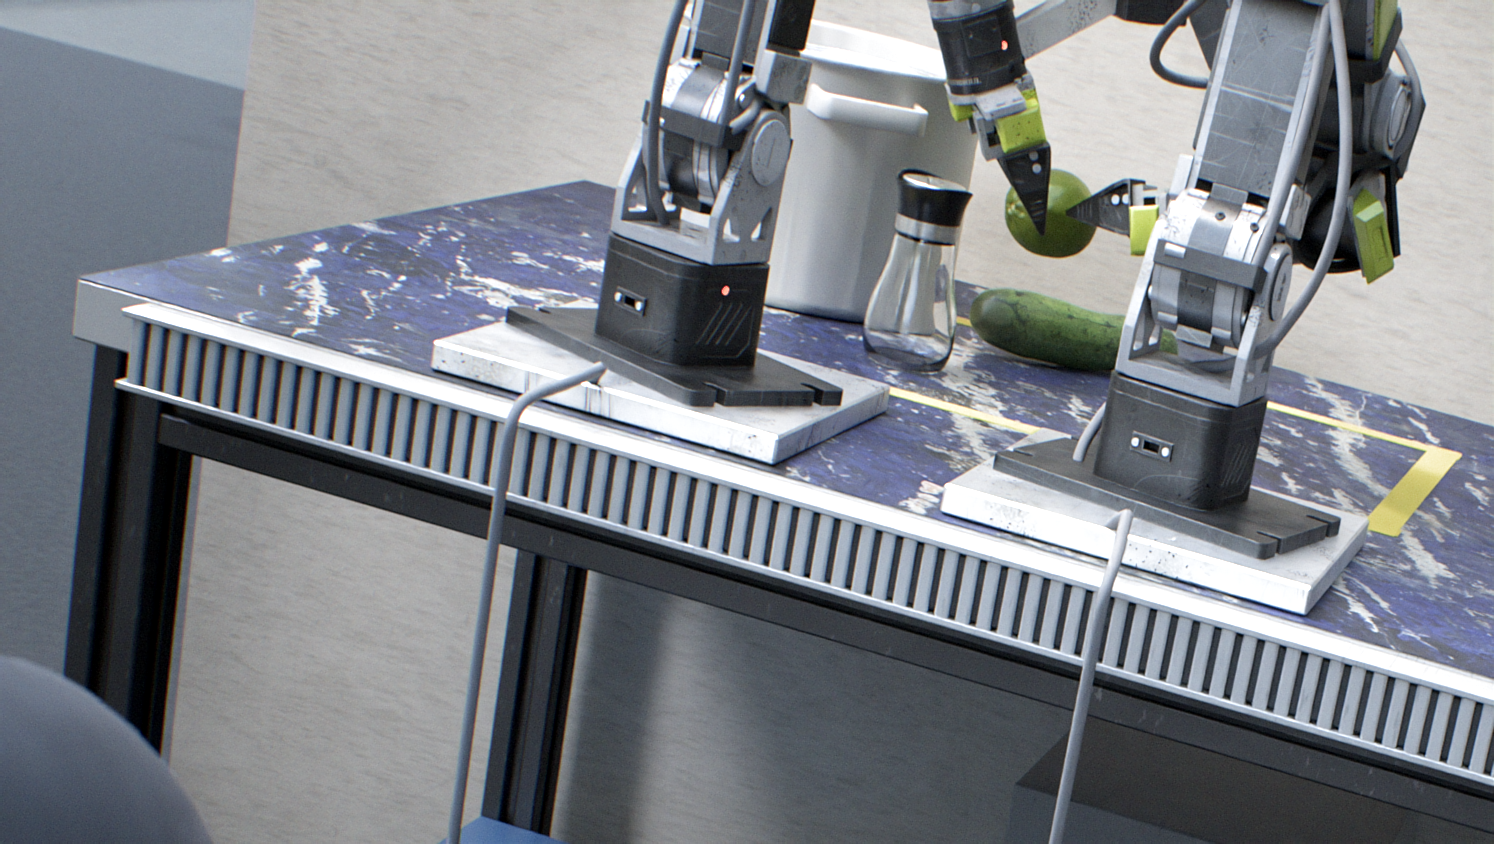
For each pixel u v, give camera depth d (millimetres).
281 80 2645
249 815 2822
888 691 2668
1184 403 1769
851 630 1769
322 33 2627
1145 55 2493
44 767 698
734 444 1759
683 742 2718
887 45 2365
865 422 1923
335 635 2761
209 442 1825
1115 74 2501
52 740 704
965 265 2564
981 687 2650
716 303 1830
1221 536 1749
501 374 1778
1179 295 1771
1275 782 2227
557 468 1740
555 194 2448
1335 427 2277
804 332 2149
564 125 2604
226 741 2809
